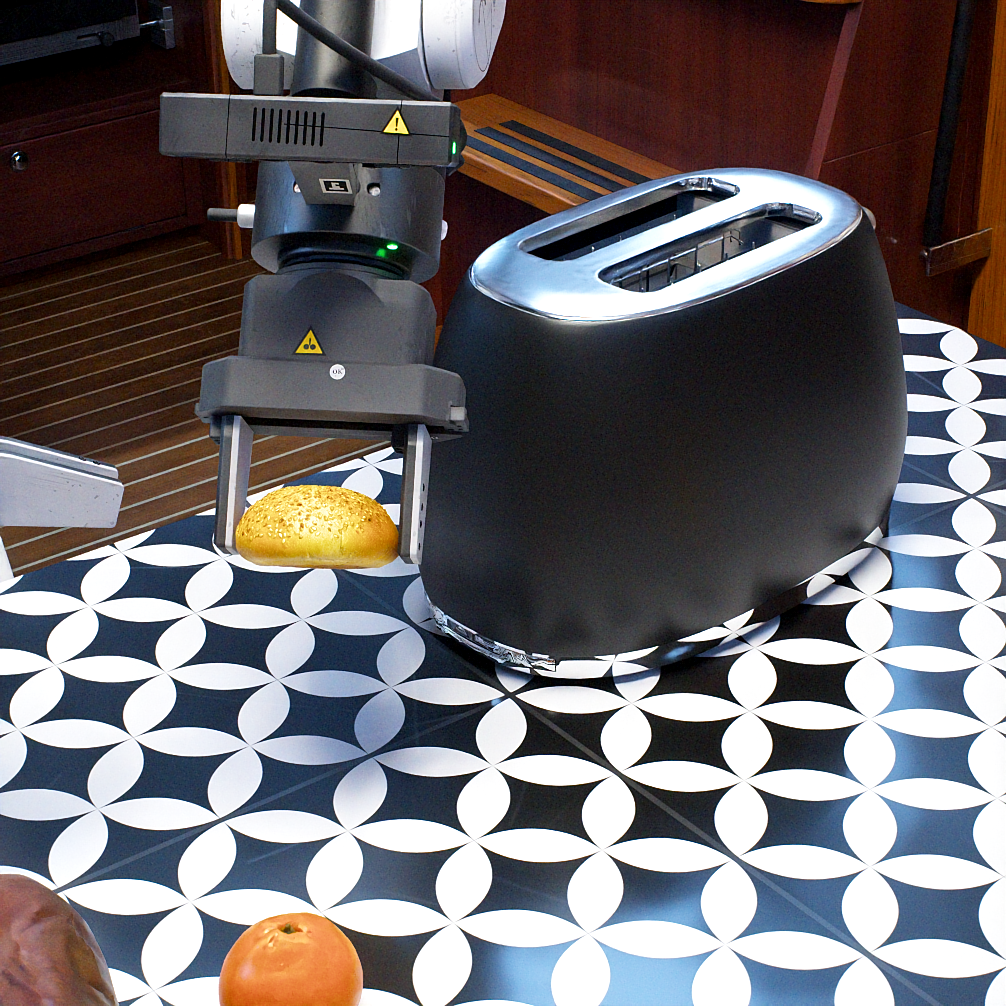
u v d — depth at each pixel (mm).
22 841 1049
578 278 1121
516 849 1037
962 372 1476
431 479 1153
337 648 1192
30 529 2809
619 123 2414
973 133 2198
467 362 1122
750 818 1055
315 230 1006
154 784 1087
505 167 2374
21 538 2789
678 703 1141
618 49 2377
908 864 1023
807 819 1054
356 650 1190
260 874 1024
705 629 1165
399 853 1036
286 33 1041
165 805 1072
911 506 1318
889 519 1289
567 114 2484
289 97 935
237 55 1057
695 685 1155
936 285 2252
